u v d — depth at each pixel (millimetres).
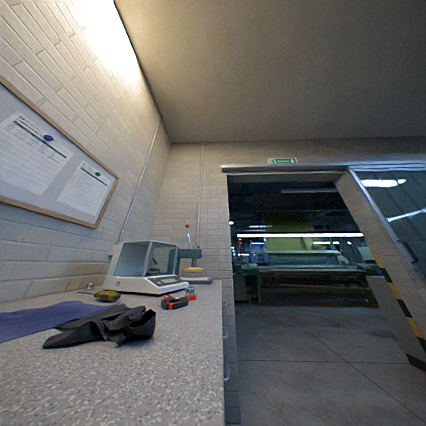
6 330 264
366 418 863
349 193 1699
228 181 1951
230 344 1005
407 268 1207
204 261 1291
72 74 700
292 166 1744
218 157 1972
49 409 123
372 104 1653
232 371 939
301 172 1784
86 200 745
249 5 1020
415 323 1141
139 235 1248
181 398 133
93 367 173
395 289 1267
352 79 1429
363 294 3644
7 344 222
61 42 653
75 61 716
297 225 4836
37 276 550
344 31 1134
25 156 513
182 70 1362
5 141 466
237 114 1763
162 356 193
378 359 1397
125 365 176
